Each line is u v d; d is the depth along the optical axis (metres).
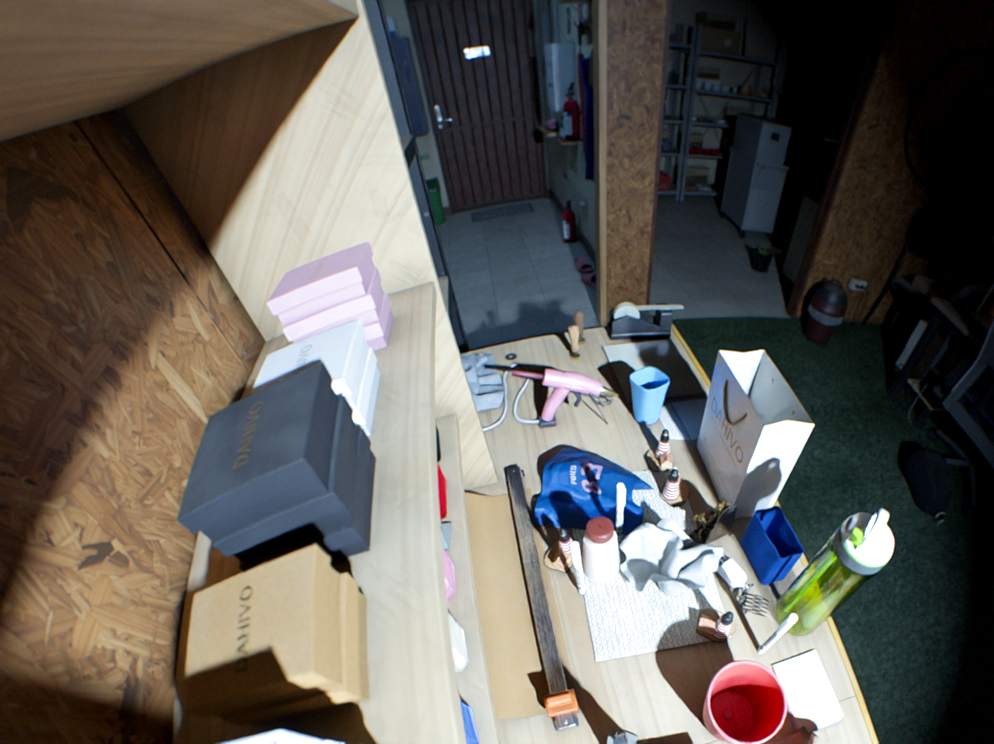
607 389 0.739
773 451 0.581
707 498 0.740
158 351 0.203
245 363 0.329
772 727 0.527
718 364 0.590
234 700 0.165
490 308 2.367
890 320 2.430
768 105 2.427
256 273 0.280
